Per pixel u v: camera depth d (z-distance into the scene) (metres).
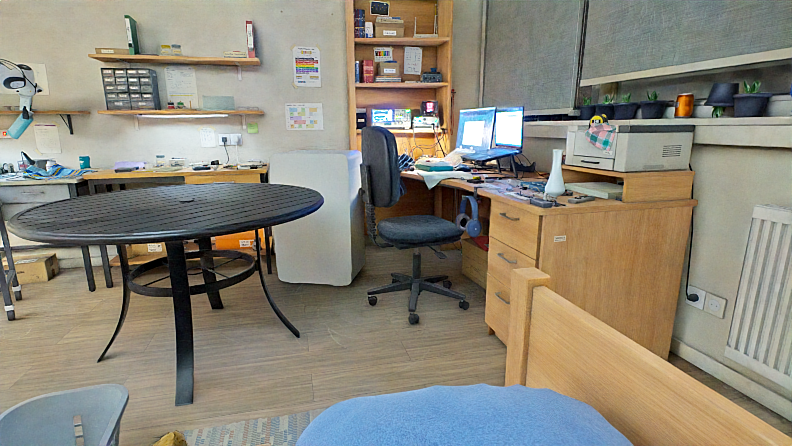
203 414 1.561
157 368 1.861
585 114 2.486
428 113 3.358
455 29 3.492
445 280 2.736
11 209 2.525
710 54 1.673
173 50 2.894
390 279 2.915
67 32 2.884
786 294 1.409
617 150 1.671
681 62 1.796
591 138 1.771
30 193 2.500
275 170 2.678
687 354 1.882
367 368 1.848
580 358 0.582
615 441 0.417
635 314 1.769
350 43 3.215
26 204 2.537
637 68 2.020
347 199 2.632
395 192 2.135
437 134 3.311
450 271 3.064
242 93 3.226
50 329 2.230
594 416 0.471
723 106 1.693
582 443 0.402
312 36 3.250
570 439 0.405
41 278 2.908
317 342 2.074
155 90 2.987
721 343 1.742
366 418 0.459
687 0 1.754
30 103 2.668
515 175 2.452
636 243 1.685
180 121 3.170
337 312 2.406
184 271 1.657
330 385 1.729
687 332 1.891
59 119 2.987
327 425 0.478
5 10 2.779
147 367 1.870
